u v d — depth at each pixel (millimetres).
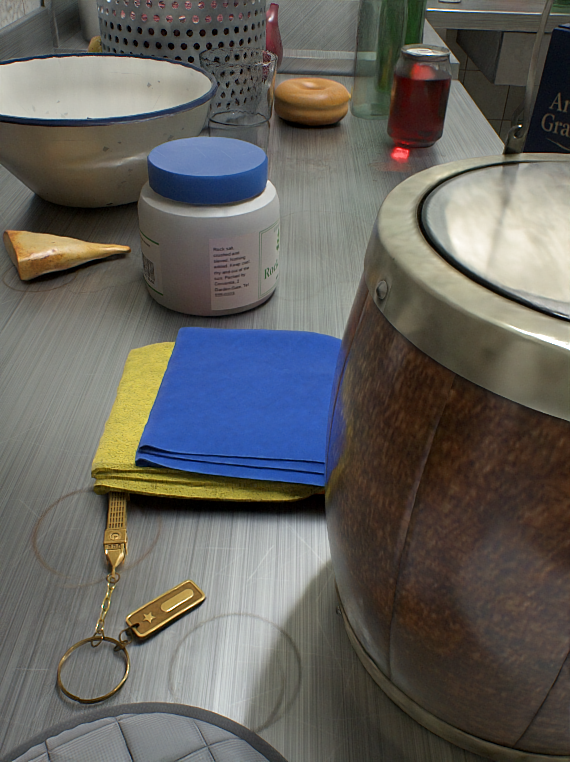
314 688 279
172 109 573
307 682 281
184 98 708
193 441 360
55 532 339
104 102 737
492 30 1725
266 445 360
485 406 176
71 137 554
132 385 408
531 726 227
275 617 305
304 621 304
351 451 225
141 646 292
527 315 169
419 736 265
